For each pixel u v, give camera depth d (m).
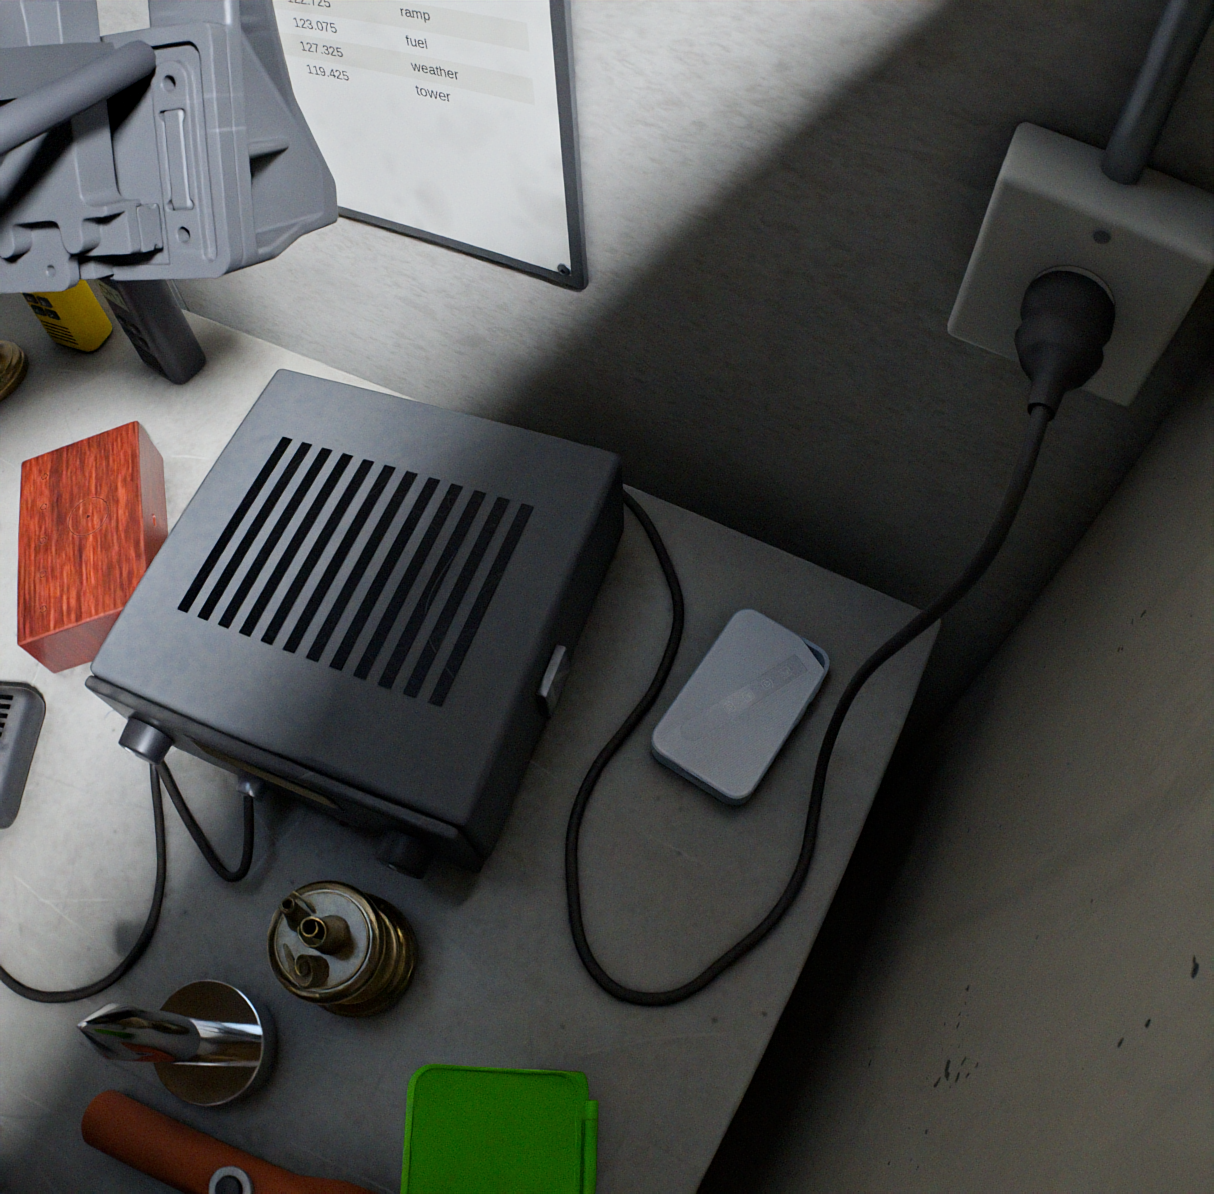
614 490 0.509
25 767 0.500
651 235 0.467
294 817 0.496
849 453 0.531
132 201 0.158
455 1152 0.345
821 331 0.464
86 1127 0.386
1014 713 0.470
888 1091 0.361
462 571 0.471
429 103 0.449
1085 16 0.271
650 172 0.432
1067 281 0.303
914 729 0.770
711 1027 0.437
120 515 0.547
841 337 0.461
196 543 0.487
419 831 0.413
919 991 0.397
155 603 0.469
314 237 0.610
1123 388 0.336
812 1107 0.491
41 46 0.132
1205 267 0.276
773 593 0.556
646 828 0.489
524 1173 0.342
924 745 0.757
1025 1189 0.195
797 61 0.345
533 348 0.599
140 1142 0.382
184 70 0.152
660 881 0.475
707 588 0.559
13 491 0.619
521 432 0.515
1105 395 0.344
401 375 0.709
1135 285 0.297
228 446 0.519
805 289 0.447
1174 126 0.285
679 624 0.541
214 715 0.437
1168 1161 0.145
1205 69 0.263
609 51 0.383
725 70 0.365
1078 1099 0.194
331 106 0.483
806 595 0.555
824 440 0.533
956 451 0.484
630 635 0.546
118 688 0.448
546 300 0.552
